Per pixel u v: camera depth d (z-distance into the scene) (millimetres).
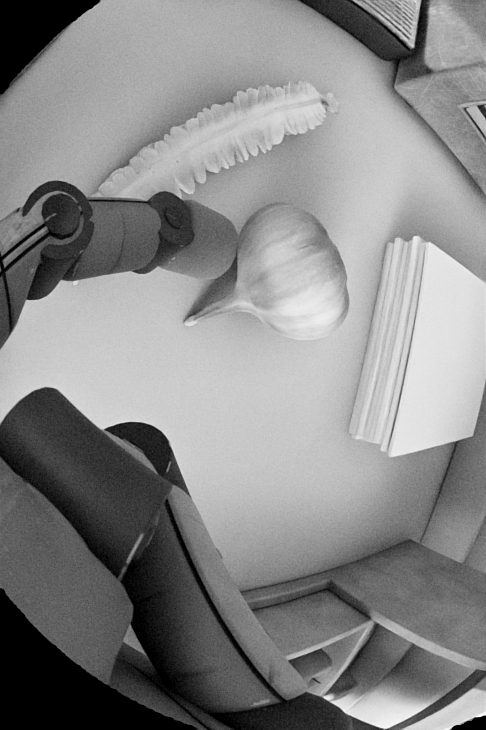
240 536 170
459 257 287
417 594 201
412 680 255
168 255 75
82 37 56
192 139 110
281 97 130
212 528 157
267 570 186
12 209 75
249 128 126
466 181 288
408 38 168
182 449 144
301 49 148
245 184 147
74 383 107
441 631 149
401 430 189
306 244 116
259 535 179
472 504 298
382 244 215
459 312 218
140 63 93
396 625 162
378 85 195
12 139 61
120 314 119
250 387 165
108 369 118
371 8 138
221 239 87
